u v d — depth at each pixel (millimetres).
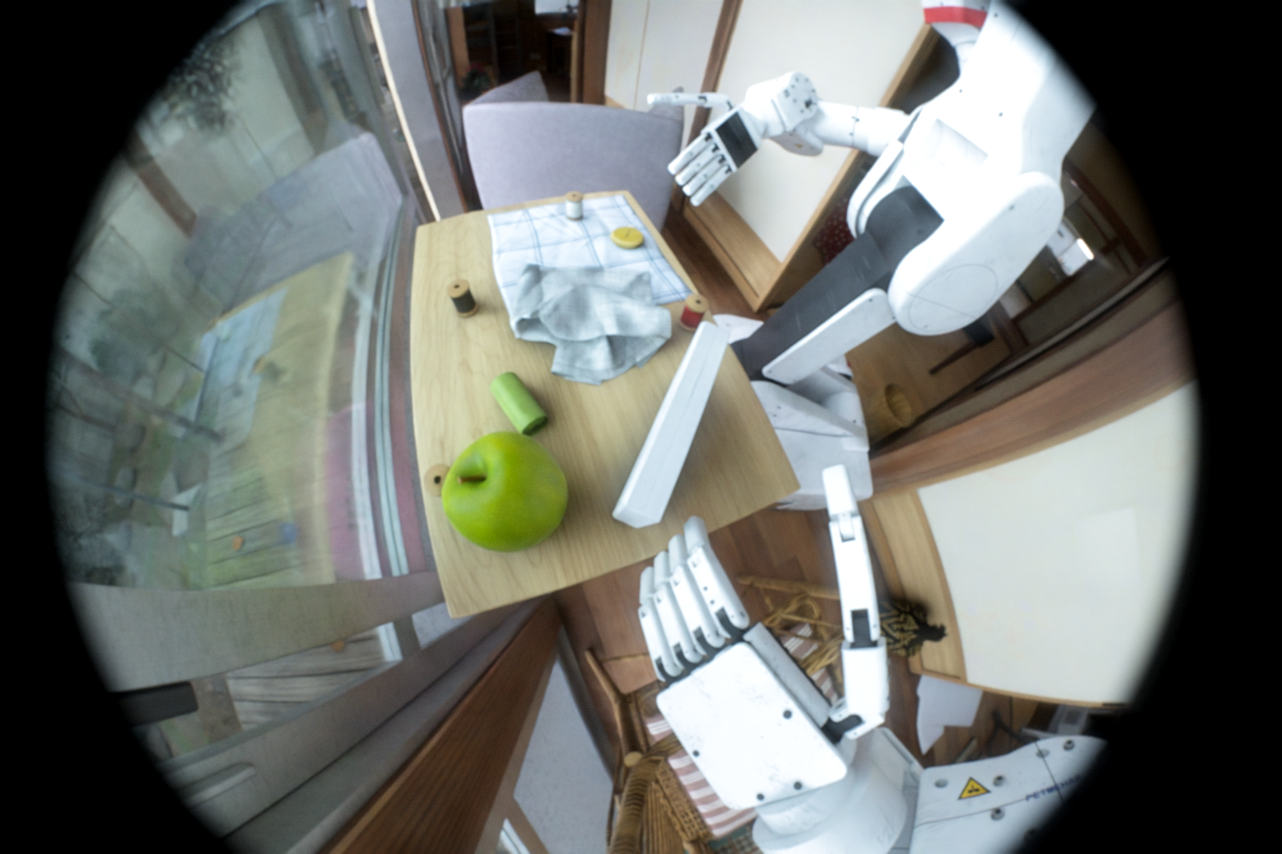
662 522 275
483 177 813
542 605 685
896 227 268
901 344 1471
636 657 645
